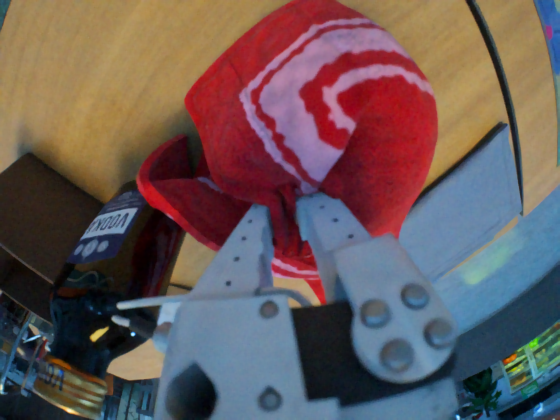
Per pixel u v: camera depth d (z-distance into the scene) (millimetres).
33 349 345
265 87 81
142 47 96
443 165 144
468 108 116
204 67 107
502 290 1984
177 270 208
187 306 54
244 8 89
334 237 75
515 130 122
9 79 85
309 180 85
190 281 219
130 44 94
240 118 88
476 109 116
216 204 108
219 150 97
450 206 161
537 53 79
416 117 64
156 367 477
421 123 65
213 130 103
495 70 97
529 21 66
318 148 72
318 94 64
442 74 105
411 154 76
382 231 108
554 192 1066
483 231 183
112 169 141
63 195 133
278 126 78
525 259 1613
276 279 217
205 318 51
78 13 75
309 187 89
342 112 62
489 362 2169
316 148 73
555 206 1161
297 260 115
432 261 205
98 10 77
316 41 67
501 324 2358
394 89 57
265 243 89
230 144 90
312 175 82
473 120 121
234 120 90
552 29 60
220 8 88
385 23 91
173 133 129
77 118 115
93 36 86
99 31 85
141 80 107
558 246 1584
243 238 85
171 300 69
